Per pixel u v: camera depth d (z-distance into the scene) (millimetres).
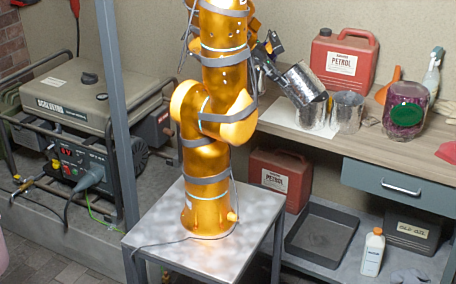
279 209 1562
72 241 2469
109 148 2171
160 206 1554
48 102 2320
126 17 2776
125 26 2810
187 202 1443
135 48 2855
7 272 2503
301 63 1671
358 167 1905
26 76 3344
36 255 2596
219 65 1139
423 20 2050
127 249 1437
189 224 1463
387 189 1892
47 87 2379
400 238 2367
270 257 2380
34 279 2469
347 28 2086
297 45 2370
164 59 2794
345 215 2502
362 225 2533
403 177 1835
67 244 2506
